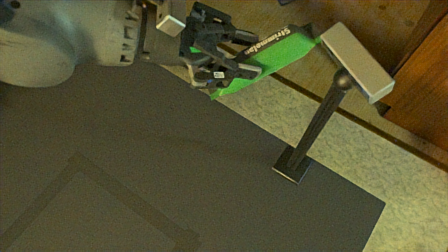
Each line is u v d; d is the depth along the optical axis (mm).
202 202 661
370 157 1551
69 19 381
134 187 672
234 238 635
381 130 1602
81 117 731
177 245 629
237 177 682
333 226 647
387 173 1522
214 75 459
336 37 370
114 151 701
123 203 658
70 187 670
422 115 1476
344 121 1621
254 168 690
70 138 711
